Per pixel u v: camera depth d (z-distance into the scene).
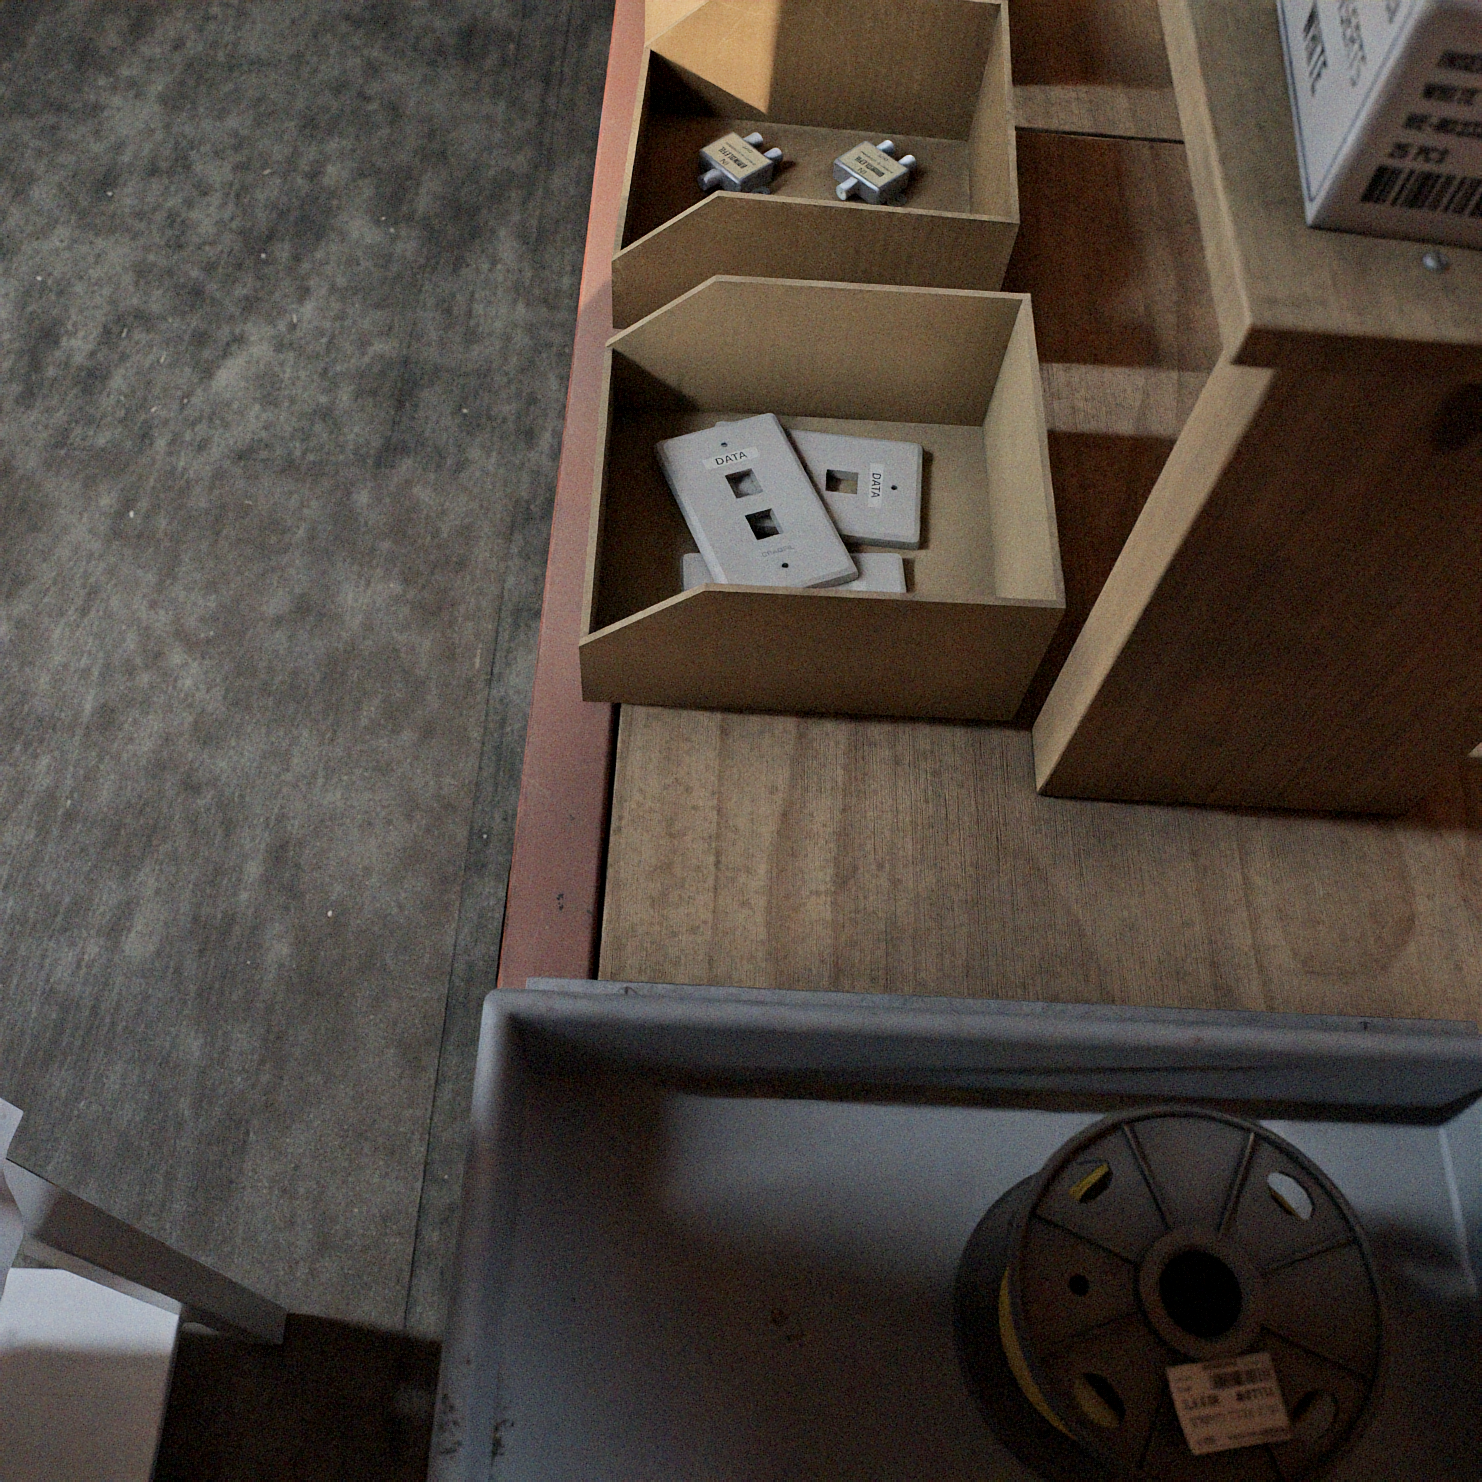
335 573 1.654
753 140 0.867
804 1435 0.511
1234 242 0.407
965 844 0.661
